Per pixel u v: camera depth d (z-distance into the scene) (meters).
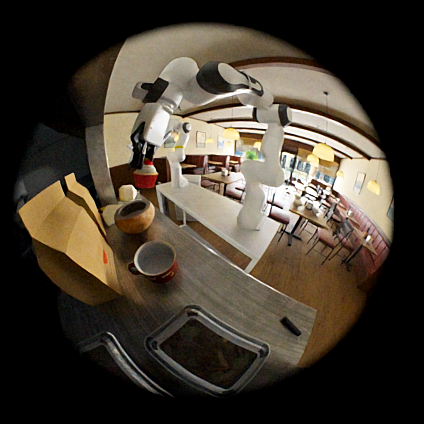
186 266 0.318
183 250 0.372
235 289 0.253
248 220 0.595
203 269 0.311
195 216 0.757
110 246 0.339
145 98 0.145
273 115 0.305
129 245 0.362
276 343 0.094
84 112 0.147
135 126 0.169
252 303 0.211
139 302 0.197
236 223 0.666
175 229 0.464
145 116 0.162
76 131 0.257
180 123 0.830
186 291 0.247
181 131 0.890
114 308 0.158
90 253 0.157
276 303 0.196
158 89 0.131
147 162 0.236
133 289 0.225
